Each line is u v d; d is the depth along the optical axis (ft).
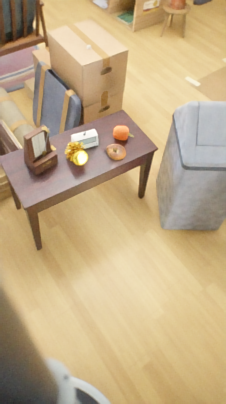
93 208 6.934
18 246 6.361
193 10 12.376
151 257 6.303
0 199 6.881
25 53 10.301
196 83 9.630
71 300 5.770
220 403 4.920
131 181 7.397
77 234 6.554
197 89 9.470
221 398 4.958
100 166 5.591
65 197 5.518
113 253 6.330
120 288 5.924
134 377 5.091
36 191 5.240
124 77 6.807
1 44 8.903
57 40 6.472
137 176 7.488
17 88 9.222
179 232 6.648
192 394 4.978
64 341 5.370
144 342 5.396
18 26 8.650
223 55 10.591
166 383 5.055
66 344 5.344
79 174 5.474
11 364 0.601
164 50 10.667
